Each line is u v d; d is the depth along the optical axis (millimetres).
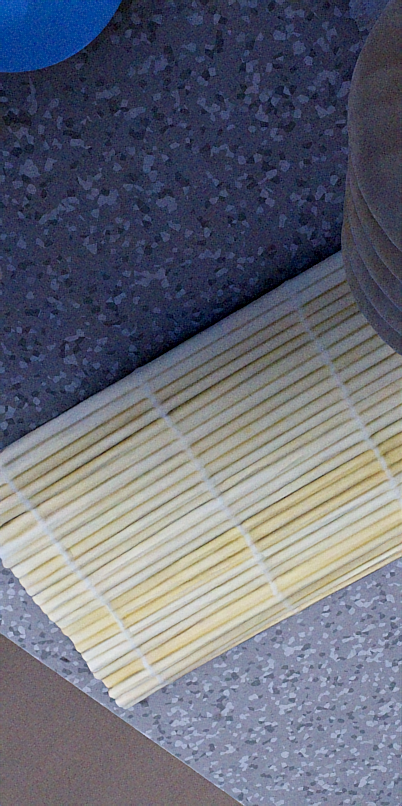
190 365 357
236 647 433
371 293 78
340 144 339
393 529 402
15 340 355
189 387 363
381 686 455
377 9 308
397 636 443
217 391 365
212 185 339
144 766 1025
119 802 1018
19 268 343
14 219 335
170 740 452
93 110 322
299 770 472
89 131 325
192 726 450
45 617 411
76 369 363
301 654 440
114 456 370
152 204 339
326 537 402
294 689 449
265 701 449
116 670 414
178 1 311
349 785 482
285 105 330
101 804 1032
